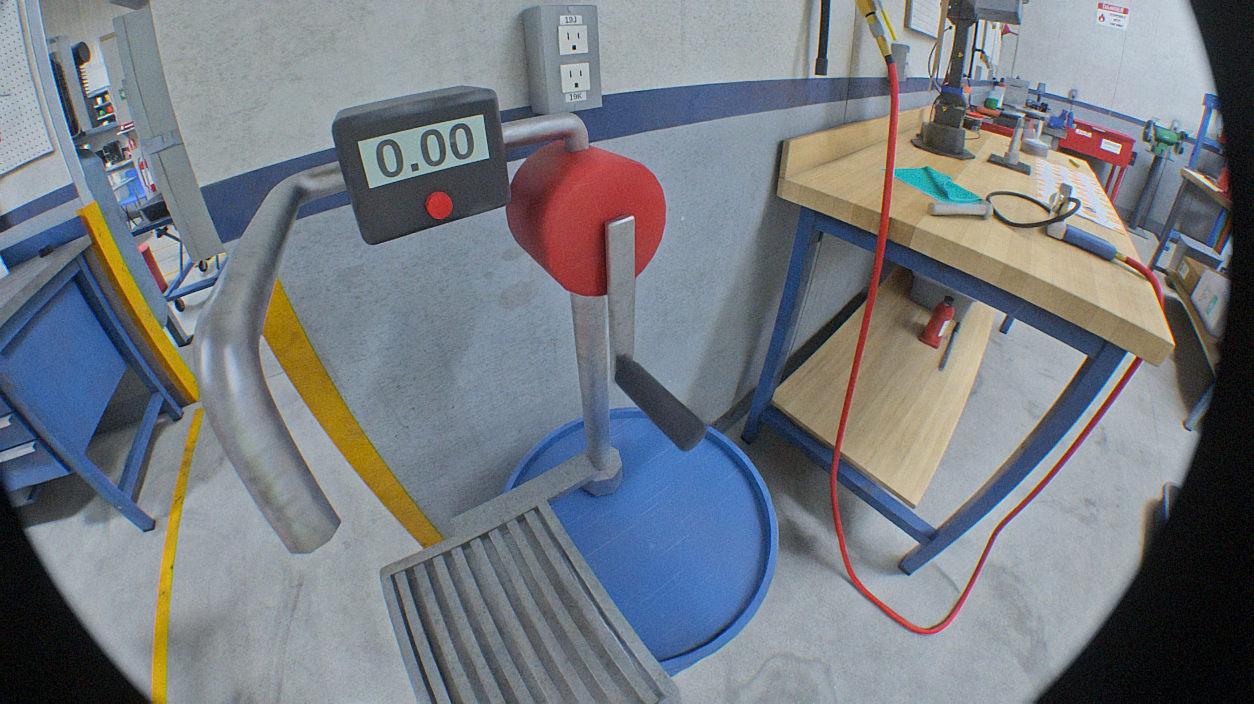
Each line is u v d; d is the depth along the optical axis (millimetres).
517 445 634
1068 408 356
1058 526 569
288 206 149
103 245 872
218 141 265
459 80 377
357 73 319
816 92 762
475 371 525
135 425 1043
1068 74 2348
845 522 839
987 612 483
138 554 600
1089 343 329
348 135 164
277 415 74
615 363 307
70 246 713
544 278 534
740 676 552
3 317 381
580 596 283
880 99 999
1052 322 383
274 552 770
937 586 599
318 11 278
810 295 1158
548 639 247
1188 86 1220
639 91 507
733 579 341
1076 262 384
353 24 300
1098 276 343
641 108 519
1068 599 389
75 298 742
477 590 286
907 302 1374
